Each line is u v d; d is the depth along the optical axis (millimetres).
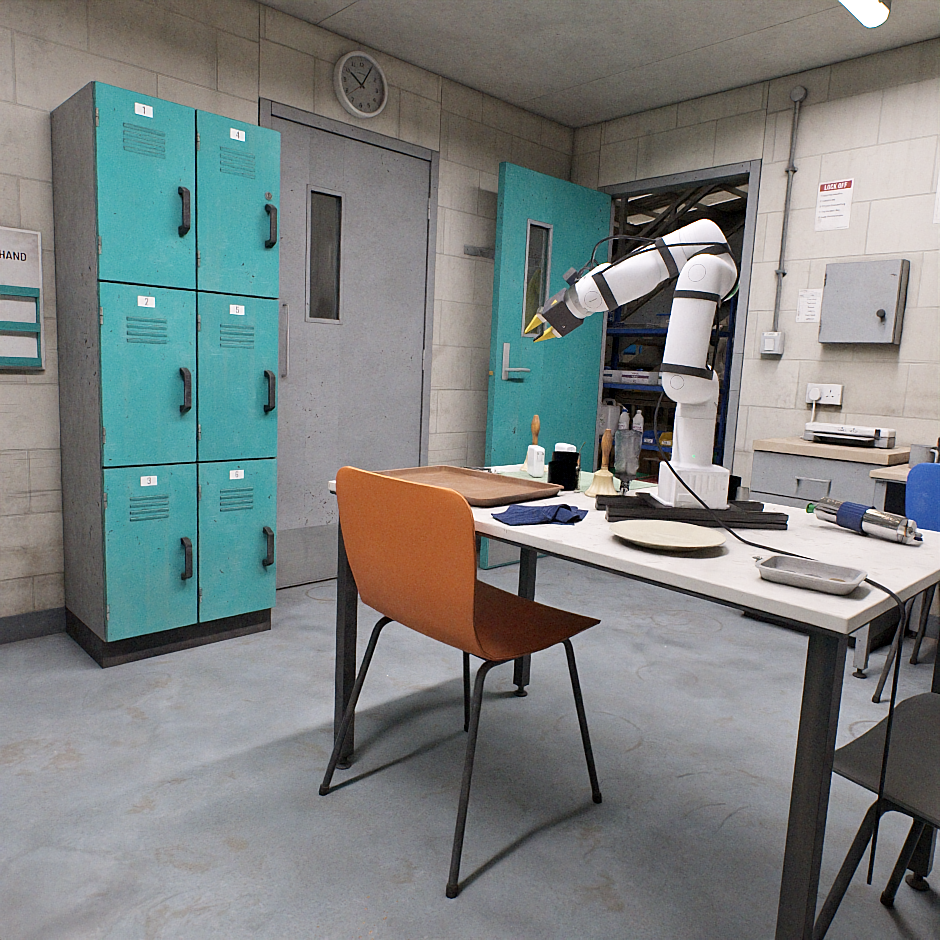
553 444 3985
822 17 2787
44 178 2455
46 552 2607
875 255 3112
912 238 3008
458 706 2241
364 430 3487
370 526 1586
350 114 3213
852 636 2837
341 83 3114
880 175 3080
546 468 2104
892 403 3099
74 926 1322
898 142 3024
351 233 3299
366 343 3431
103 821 1619
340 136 3198
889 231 3068
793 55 3124
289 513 3267
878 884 1531
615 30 2971
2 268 2397
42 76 2414
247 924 1345
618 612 3186
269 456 2655
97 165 2151
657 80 3458
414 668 2504
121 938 1300
